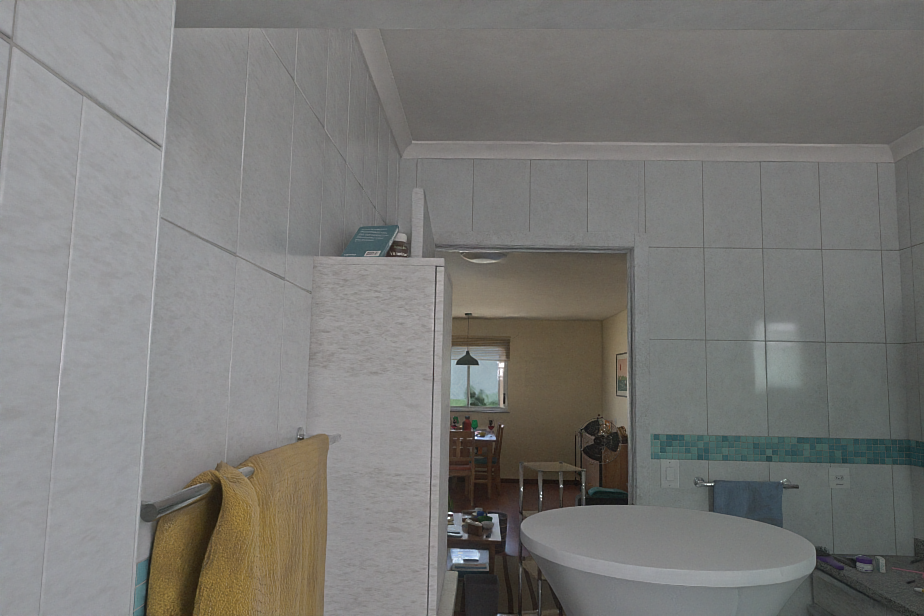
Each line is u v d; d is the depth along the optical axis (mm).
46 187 407
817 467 2763
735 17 588
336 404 1459
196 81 884
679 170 2918
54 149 414
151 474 780
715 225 2886
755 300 2846
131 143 503
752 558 1637
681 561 1597
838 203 2881
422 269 1486
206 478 756
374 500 1434
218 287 967
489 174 2942
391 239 1641
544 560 1741
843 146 2847
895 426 2771
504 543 5908
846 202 2880
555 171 2934
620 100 2451
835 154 2881
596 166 2931
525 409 9932
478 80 2309
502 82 2321
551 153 2923
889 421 2776
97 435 465
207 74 918
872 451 2765
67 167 427
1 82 368
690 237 2884
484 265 5361
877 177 2890
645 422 2795
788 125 2655
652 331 2845
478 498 8517
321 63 1540
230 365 1021
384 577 1416
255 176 1113
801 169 2902
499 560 5597
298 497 1010
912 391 2748
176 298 836
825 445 2772
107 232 473
